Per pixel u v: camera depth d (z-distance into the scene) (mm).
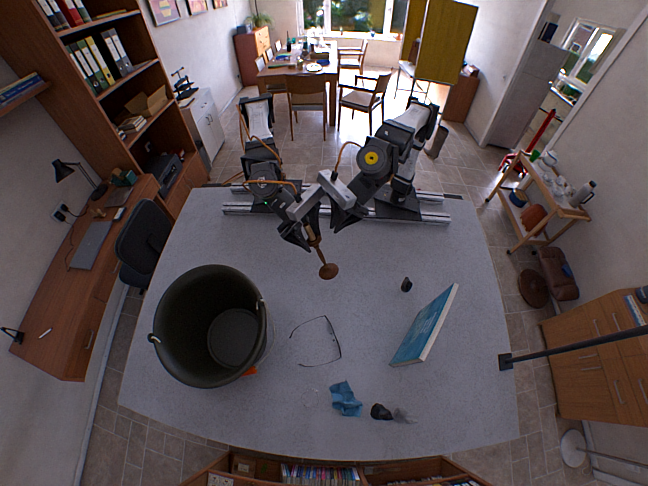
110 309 1467
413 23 2378
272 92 2793
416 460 1009
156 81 1378
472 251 866
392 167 426
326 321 739
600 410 723
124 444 1006
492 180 2384
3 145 611
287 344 699
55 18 517
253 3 3374
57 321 757
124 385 581
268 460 1031
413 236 911
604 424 799
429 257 857
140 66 1127
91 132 990
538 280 1614
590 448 823
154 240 1136
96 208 1186
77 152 1088
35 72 589
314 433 547
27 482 531
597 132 1026
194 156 2023
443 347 671
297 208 434
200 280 599
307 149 2633
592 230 1158
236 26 3124
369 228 934
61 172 839
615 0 1371
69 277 899
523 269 1732
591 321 929
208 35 2403
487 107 2450
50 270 920
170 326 539
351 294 788
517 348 1363
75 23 614
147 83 1376
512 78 1846
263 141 494
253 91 3772
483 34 2118
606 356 780
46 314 770
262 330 499
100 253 987
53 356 660
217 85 3015
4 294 654
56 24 531
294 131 2867
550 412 1048
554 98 2577
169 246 904
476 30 2233
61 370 633
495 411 531
